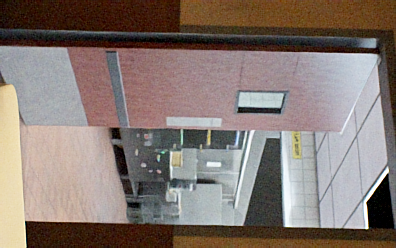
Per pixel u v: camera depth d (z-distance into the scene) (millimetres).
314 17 3641
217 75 3832
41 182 5072
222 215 14296
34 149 4817
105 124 4431
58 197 5753
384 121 3533
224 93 4021
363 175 6150
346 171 6814
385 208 5481
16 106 103
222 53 3622
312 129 4440
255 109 4260
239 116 4290
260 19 3631
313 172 8357
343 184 6933
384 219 5502
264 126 4413
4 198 97
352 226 6518
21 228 107
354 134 6519
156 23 3605
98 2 3655
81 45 3597
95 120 4380
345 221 6814
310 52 3599
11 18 3605
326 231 3148
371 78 5953
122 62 3724
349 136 6721
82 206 7082
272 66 3733
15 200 103
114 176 10100
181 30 3590
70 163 6302
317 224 8085
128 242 3113
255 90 3981
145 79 3889
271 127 4424
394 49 3559
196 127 4445
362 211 6156
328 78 3839
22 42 3600
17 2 3648
